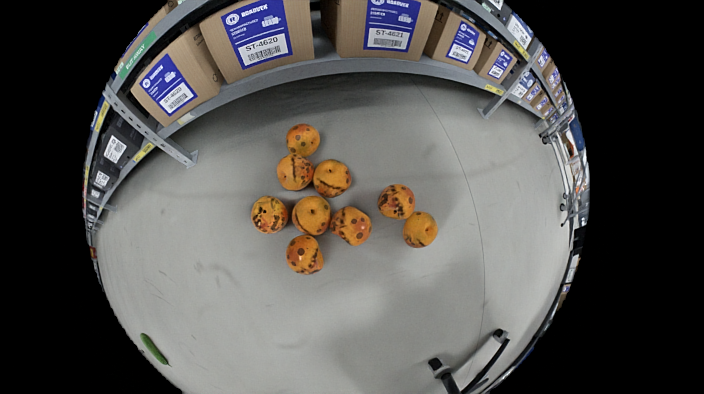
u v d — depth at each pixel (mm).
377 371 241
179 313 257
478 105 492
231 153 407
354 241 287
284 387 209
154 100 136
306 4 125
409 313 298
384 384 217
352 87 471
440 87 499
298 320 296
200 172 393
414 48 221
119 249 264
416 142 417
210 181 385
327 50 257
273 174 389
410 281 322
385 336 282
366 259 339
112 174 145
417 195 377
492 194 378
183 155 341
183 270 310
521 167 414
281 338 278
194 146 420
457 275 318
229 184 382
